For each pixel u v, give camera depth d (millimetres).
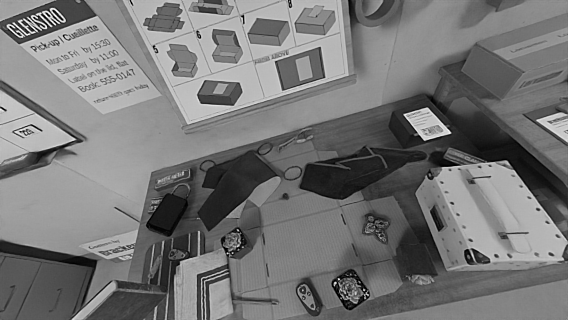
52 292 1282
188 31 444
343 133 776
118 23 479
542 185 992
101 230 1247
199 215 708
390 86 755
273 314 514
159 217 670
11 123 612
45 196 915
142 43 450
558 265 451
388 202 600
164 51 459
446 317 1005
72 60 520
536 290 988
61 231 1177
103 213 1103
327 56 484
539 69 522
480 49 605
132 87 598
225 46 462
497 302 994
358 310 484
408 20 582
